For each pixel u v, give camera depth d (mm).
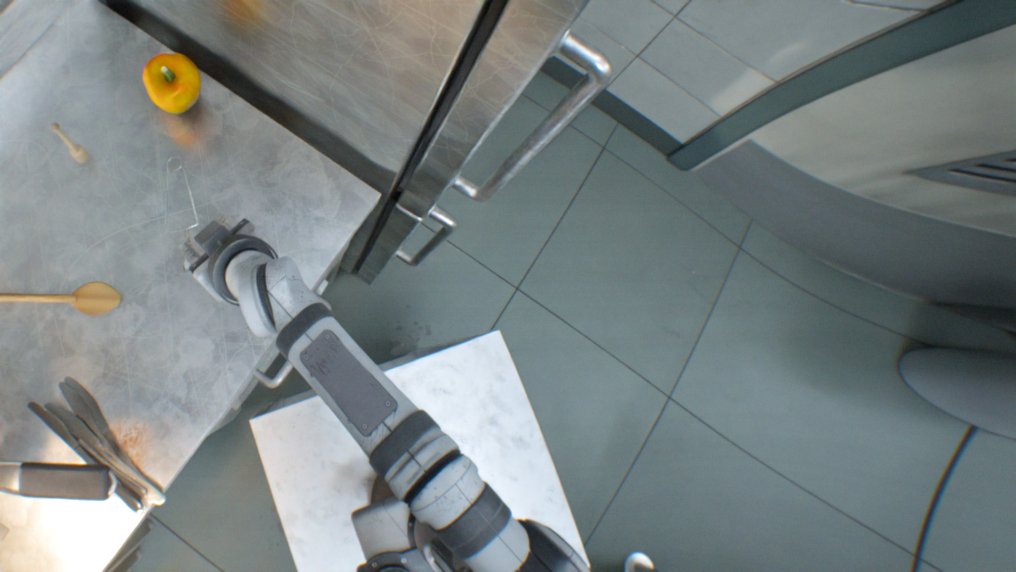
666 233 1718
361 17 545
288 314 448
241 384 770
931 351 1598
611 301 1664
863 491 1524
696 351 1619
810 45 1197
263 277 463
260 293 457
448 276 1686
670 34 1400
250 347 782
